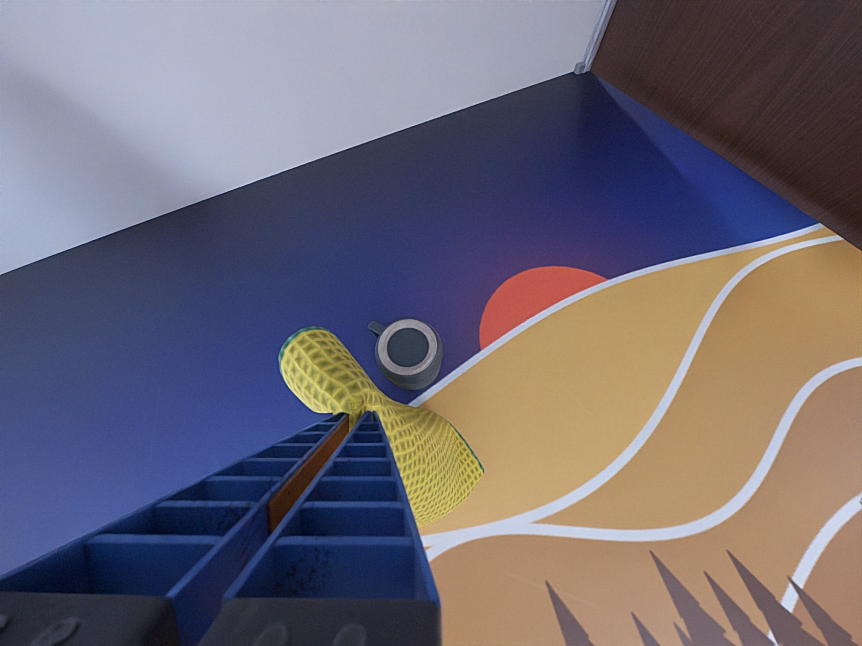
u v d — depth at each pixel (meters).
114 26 0.344
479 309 0.421
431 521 0.268
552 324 0.405
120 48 0.360
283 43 0.426
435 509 0.252
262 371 0.396
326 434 0.111
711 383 0.359
